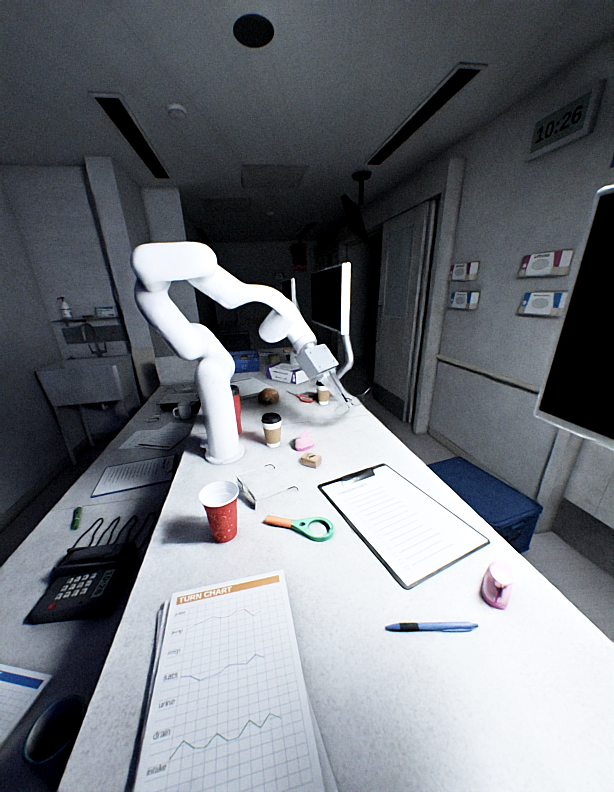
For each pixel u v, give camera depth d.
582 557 1.689
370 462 0.852
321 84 1.609
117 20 1.184
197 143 2.178
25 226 2.541
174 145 2.192
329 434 1.026
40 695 0.576
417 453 2.804
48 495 2.440
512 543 1.679
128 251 2.567
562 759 0.311
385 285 3.501
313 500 0.709
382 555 0.551
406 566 0.527
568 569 1.624
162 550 0.589
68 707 0.505
